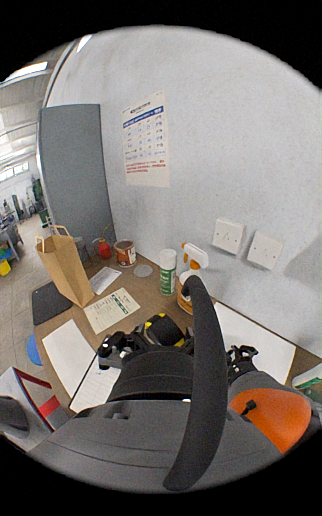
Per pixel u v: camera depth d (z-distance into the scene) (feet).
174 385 0.176
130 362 0.284
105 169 2.428
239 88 0.427
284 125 0.428
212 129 0.888
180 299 1.714
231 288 1.600
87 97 1.583
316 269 0.730
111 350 0.407
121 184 2.280
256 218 1.054
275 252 0.943
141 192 2.015
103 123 1.776
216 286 1.775
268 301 1.252
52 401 1.522
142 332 0.615
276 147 0.606
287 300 1.058
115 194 2.568
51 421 0.935
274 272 1.102
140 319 1.669
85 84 1.318
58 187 1.961
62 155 1.713
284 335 1.164
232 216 1.227
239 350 0.981
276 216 0.901
